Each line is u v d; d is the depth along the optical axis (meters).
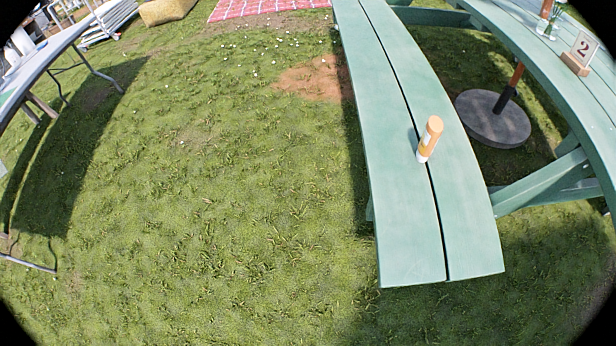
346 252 1.039
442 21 1.345
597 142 0.344
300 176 1.237
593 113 0.382
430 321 0.849
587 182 0.626
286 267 1.029
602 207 0.947
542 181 0.486
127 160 1.372
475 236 0.570
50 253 1.119
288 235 1.099
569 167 0.422
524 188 0.531
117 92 1.797
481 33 1.838
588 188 0.627
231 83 1.619
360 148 1.286
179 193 1.250
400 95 0.824
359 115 0.794
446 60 1.616
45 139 1.658
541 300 0.795
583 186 0.622
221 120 1.471
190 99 1.605
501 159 1.180
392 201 0.642
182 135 1.446
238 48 1.879
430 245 0.575
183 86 1.693
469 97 1.340
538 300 0.798
